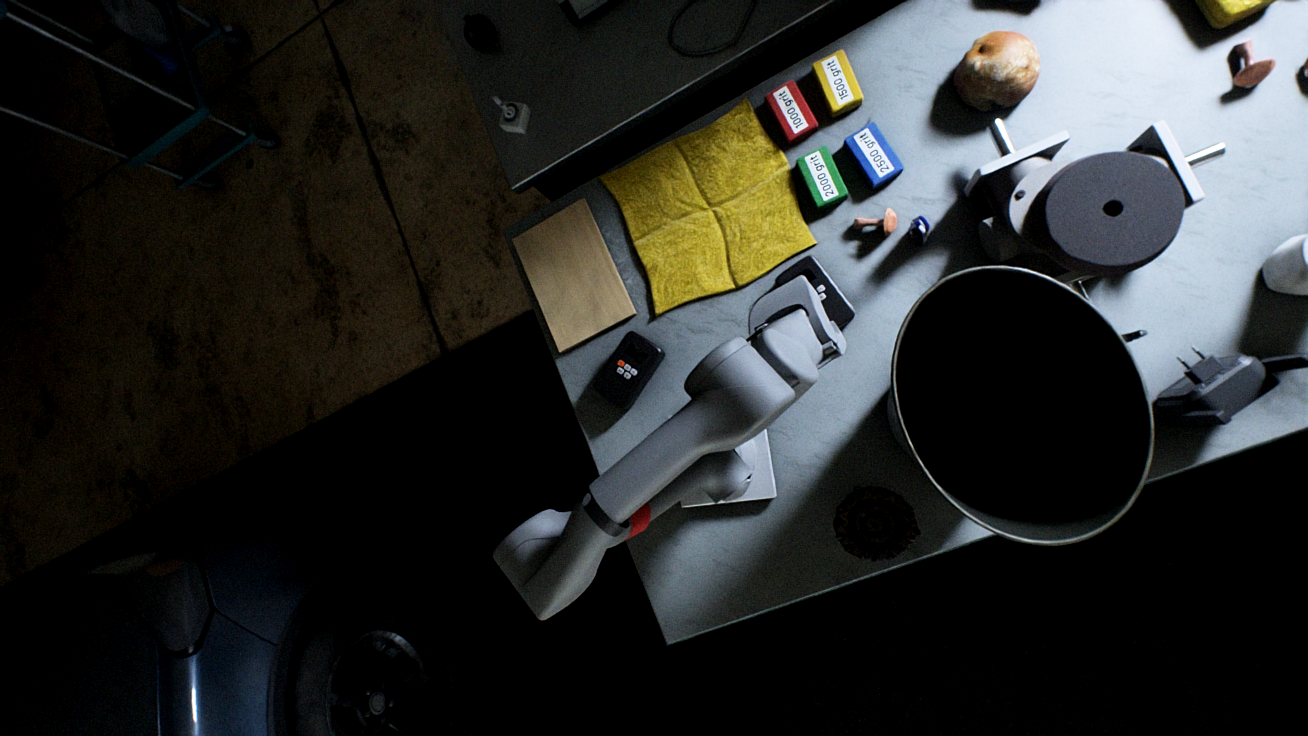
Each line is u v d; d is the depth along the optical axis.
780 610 1.757
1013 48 0.805
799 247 0.929
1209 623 1.468
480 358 2.081
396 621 1.933
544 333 1.052
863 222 0.891
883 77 0.910
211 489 2.403
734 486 0.793
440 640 2.075
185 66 2.138
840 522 0.822
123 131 2.214
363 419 2.209
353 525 2.200
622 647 1.888
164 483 2.483
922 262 0.882
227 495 2.378
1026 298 0.626
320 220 2.313
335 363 2.262
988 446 0.766
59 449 2.673
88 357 2.647
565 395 1.983
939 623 1.637
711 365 0.484
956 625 1.625
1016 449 0.748
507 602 2.009
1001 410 0.758
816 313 0.665
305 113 2.359
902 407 0.769
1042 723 1.558
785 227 0.937
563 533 0.486
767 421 0.478
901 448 0.879
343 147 2.298
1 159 2.882
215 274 2.455
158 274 2.548
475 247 2.111
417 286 2.173
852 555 0.891
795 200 0.934
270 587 1.640
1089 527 0.563
